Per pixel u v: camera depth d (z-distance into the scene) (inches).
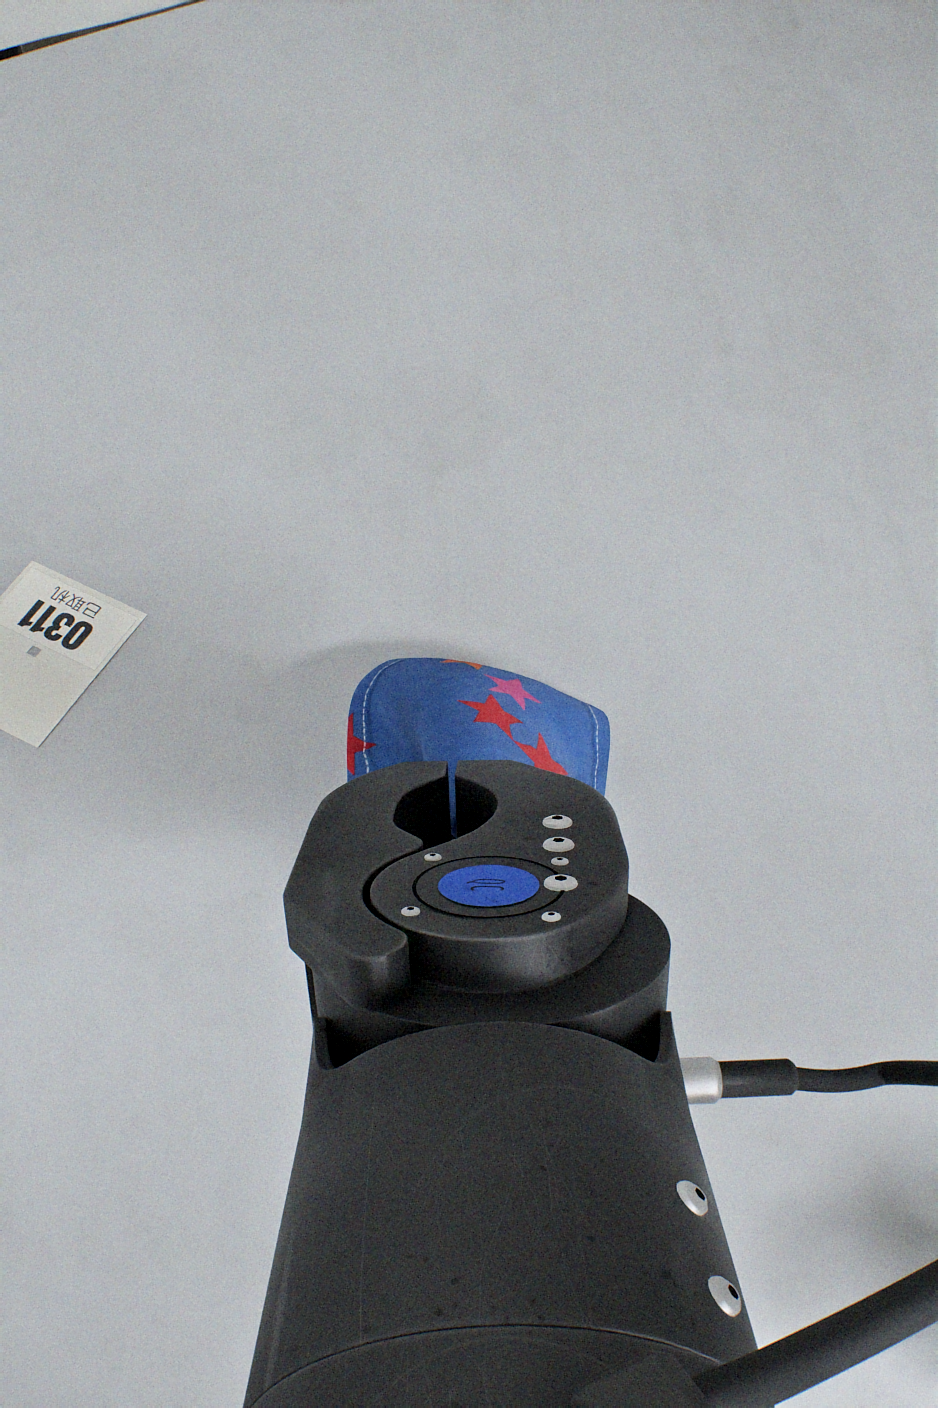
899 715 16.64
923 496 17.79
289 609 16.49
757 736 16.39
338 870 8.40
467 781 10.64
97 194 18.56
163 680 16.05
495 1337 4.43
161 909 15.11
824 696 16.65
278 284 18.19
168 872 15.26
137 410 17.32
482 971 7.42
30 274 17.98
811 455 17.87
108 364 17.54
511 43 20.27
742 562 17.20
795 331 18.59
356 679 16.25
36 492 16.79
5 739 15.64
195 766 15.72
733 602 16.99
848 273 19.07
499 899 7.86
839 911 15.70
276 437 17.32
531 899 7.87
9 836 15.25
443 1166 5.58
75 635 16.13
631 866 15.71
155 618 16.32
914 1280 4.05
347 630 16.46
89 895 15.09
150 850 15.33
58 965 14.79
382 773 11.06
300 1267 5.35
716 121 19.98
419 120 19.50
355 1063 6.92
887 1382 13.82
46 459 16.97
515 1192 5.34
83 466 16.97
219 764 15.75
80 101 19.20
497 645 16.54
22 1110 14.19
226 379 17.58
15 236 18.20
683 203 19.29
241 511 16.91
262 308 18.03
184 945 14.99
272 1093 14.49
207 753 15.78
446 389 17.77
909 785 16.32
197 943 15.01
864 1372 13.84
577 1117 6.01
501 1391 4.15
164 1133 14.24
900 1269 14.28
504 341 18.12
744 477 17.65
